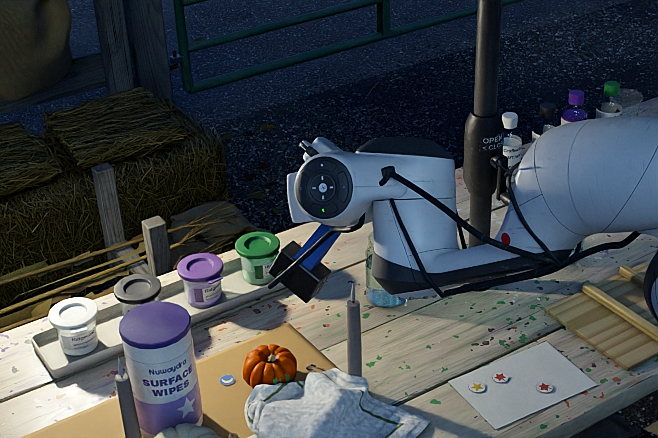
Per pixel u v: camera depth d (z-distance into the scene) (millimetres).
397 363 1706
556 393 1625
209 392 1662
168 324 1493
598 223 950
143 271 2398
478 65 1657
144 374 1489
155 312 1519
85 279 2348
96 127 3246
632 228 940
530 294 1856
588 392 1626
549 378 1656
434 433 1562
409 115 4195
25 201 3011
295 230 2073
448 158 1155
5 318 2224
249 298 1863
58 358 1745
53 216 3058
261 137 4078
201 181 3295
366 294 1876
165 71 3947
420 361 1708
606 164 917
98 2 3470
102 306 1876
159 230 2198
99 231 3174
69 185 3064
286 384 1627
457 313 1817
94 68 3783
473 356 1714
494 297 1853
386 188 1130
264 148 3993
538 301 1837
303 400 1601
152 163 3174
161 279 1943
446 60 4665
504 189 1737
